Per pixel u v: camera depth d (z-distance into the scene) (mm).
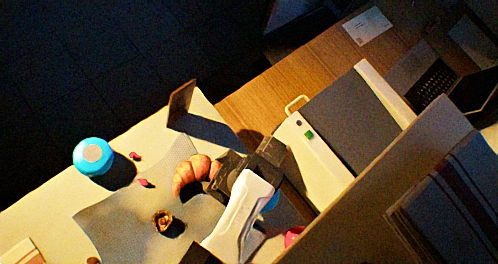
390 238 419
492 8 1771
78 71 1963
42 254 814
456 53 1671
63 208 863
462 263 387
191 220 927
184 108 985
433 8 1747
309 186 1130
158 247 882
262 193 676
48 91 1880
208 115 1049
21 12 2000
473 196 425
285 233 980
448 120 510
